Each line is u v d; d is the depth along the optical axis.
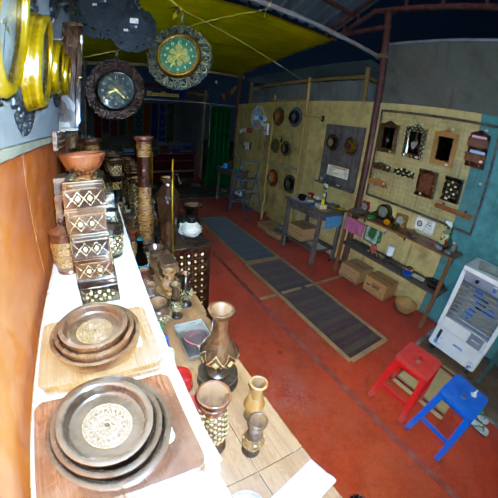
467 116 1.936
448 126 2.092
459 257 2.263
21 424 0.345
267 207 5.234
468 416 1.092
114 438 0.321
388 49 2.482
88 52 3.206
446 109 2.101
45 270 0.785
